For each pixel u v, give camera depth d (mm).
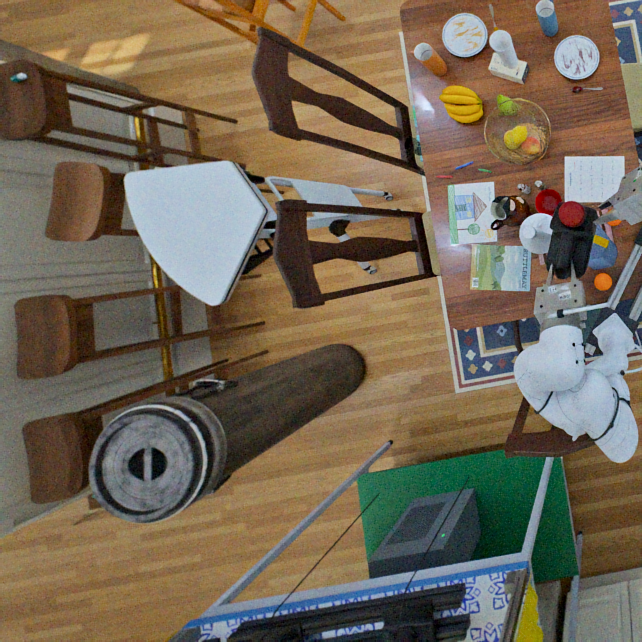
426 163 1042
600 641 1385
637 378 1761
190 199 1054
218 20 1520
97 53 1843
